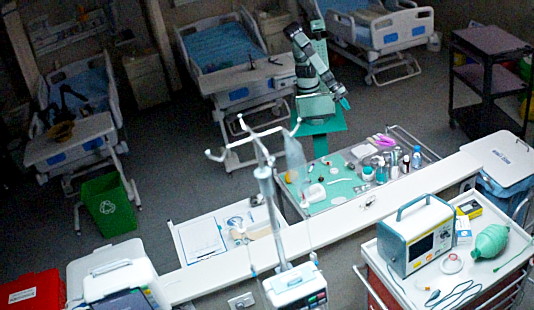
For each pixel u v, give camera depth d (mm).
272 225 1331
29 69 4808
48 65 5286
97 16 5199
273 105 4747
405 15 4488
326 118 2880
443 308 1526
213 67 4789
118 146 4012
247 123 4954
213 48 5338
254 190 3903
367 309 2118
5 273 3416
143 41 5684
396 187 2092
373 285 1928
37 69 5206
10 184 4799
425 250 1675
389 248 1714
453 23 5571
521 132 3575
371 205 2019
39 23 4873
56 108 3977
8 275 3389
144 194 4136
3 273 3419
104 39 5449
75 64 5291
